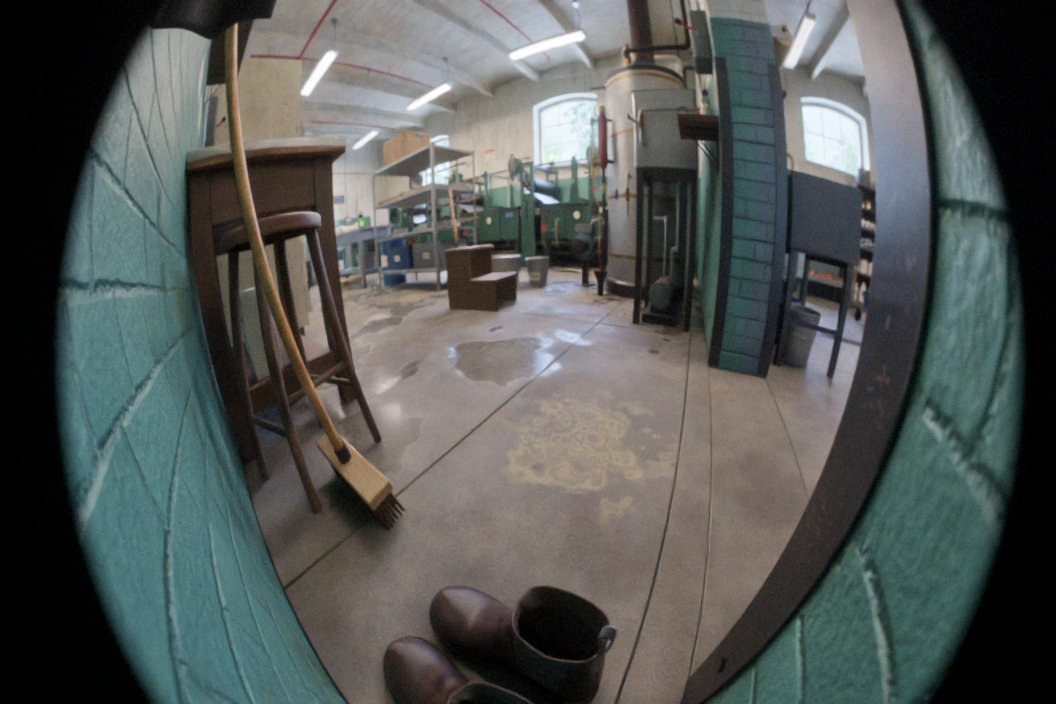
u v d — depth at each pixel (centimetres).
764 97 74.7
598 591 43.7
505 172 582.5
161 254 15.5
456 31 312.9
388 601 39.8
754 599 18.8
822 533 11.7
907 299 6.2
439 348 153.1
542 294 272.6
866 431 9.4
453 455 77.8
